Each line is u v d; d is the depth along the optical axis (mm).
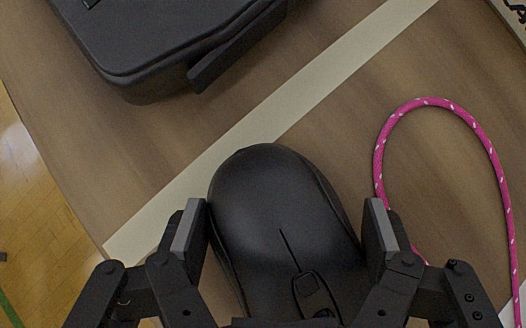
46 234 1116
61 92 192
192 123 191
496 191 192
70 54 194
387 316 99
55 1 151
